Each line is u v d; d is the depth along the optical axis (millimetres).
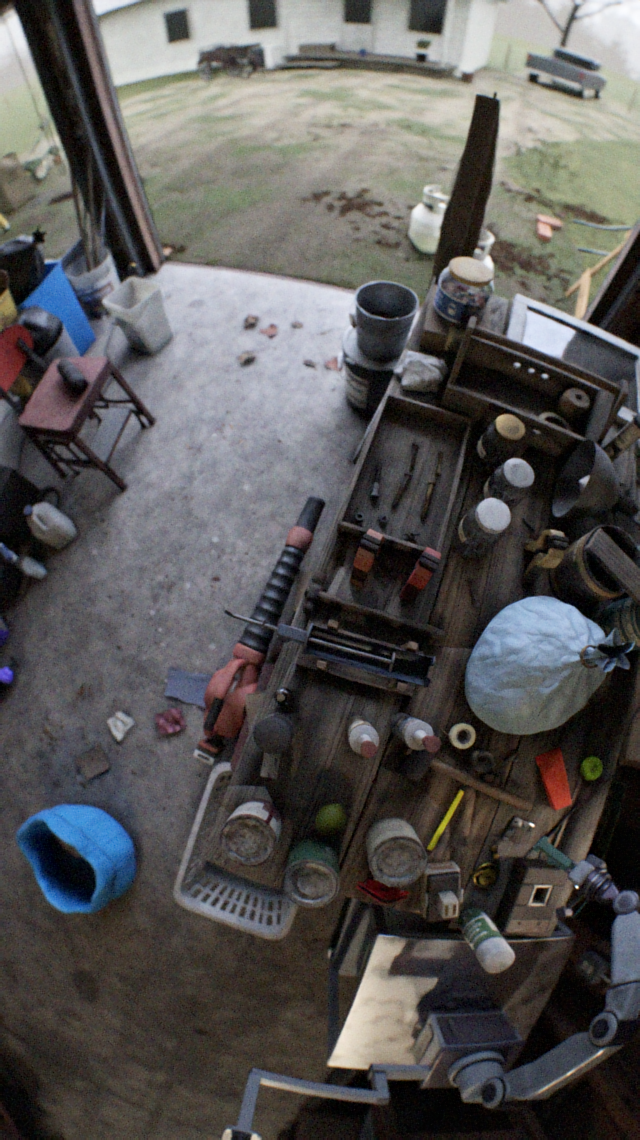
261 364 2040
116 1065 759
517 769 807
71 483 1794
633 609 785
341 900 1257
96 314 2169
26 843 1009
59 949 1039
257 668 1380
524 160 3307
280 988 1090
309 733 829
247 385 1991
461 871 729
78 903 998
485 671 783
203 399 1959
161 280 2304
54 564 1658
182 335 2115
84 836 1043
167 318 1978
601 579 857
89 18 605
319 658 737
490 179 1018
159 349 2080
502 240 2562
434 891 655
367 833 753
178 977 1072
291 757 811
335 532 977
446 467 1033
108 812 1326
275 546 1717
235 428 1903
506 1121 446
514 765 810
